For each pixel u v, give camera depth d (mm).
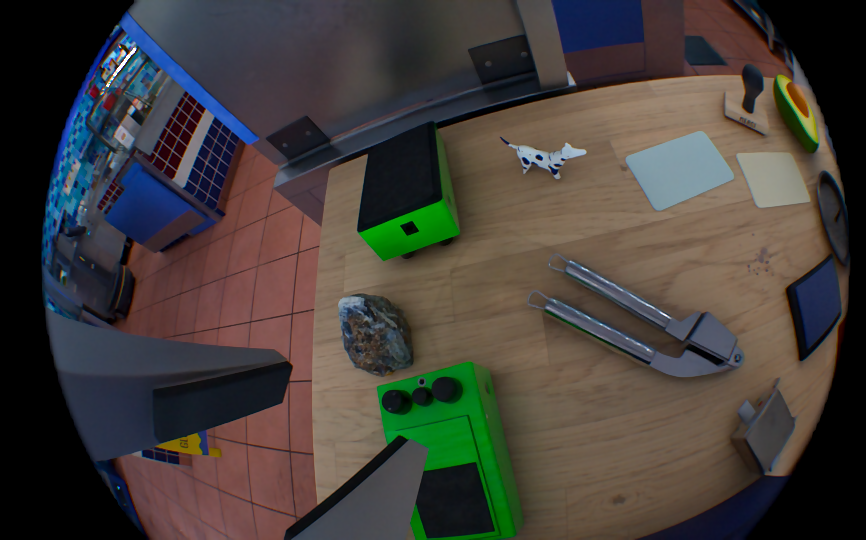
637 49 1152
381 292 322
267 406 58
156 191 1648
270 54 299
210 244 2041
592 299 254
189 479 1396
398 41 315
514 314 272
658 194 262
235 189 2165
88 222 2180
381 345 268
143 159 1451
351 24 288
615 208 274
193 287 1954
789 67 977
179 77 280
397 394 220
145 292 2317
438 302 299
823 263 157
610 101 315
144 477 1575
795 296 170
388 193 292
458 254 309
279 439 1301
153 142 1492
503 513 187
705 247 232
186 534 1244
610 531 179
